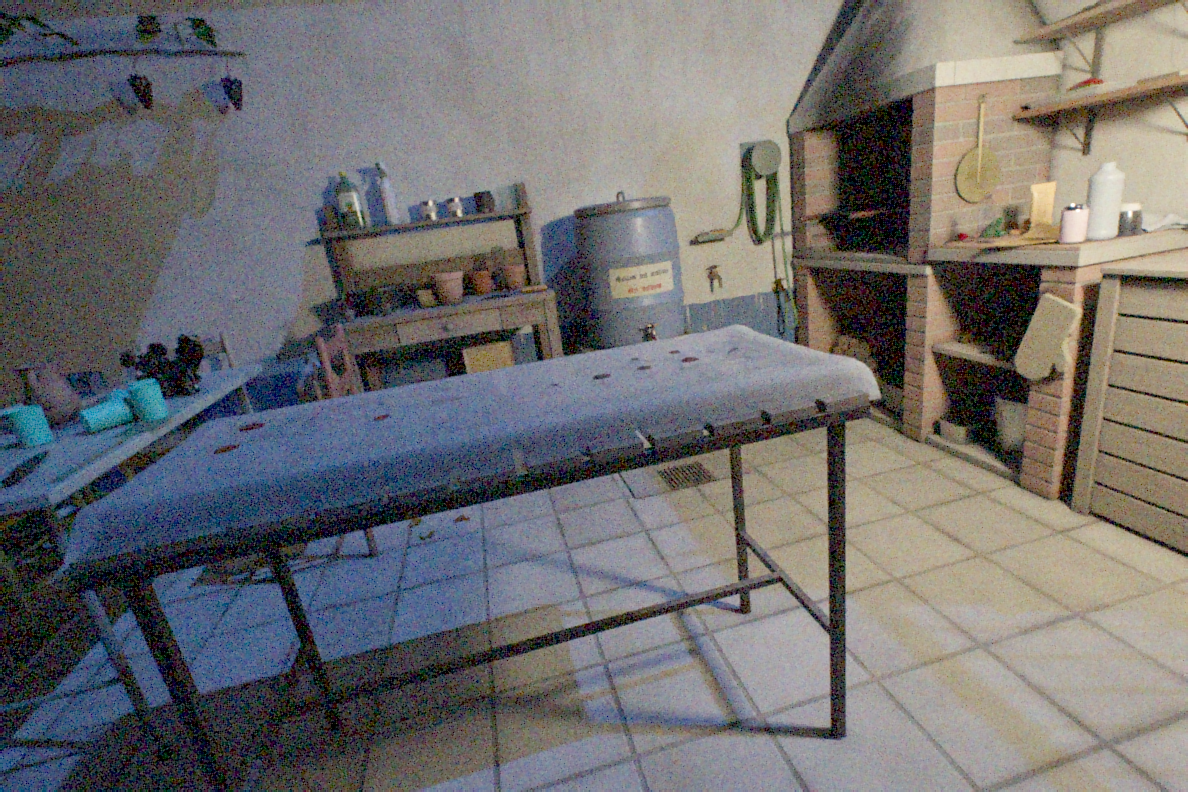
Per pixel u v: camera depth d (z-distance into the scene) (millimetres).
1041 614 1495
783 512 2145
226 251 2617
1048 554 1719
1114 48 2023
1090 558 1678
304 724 1463
